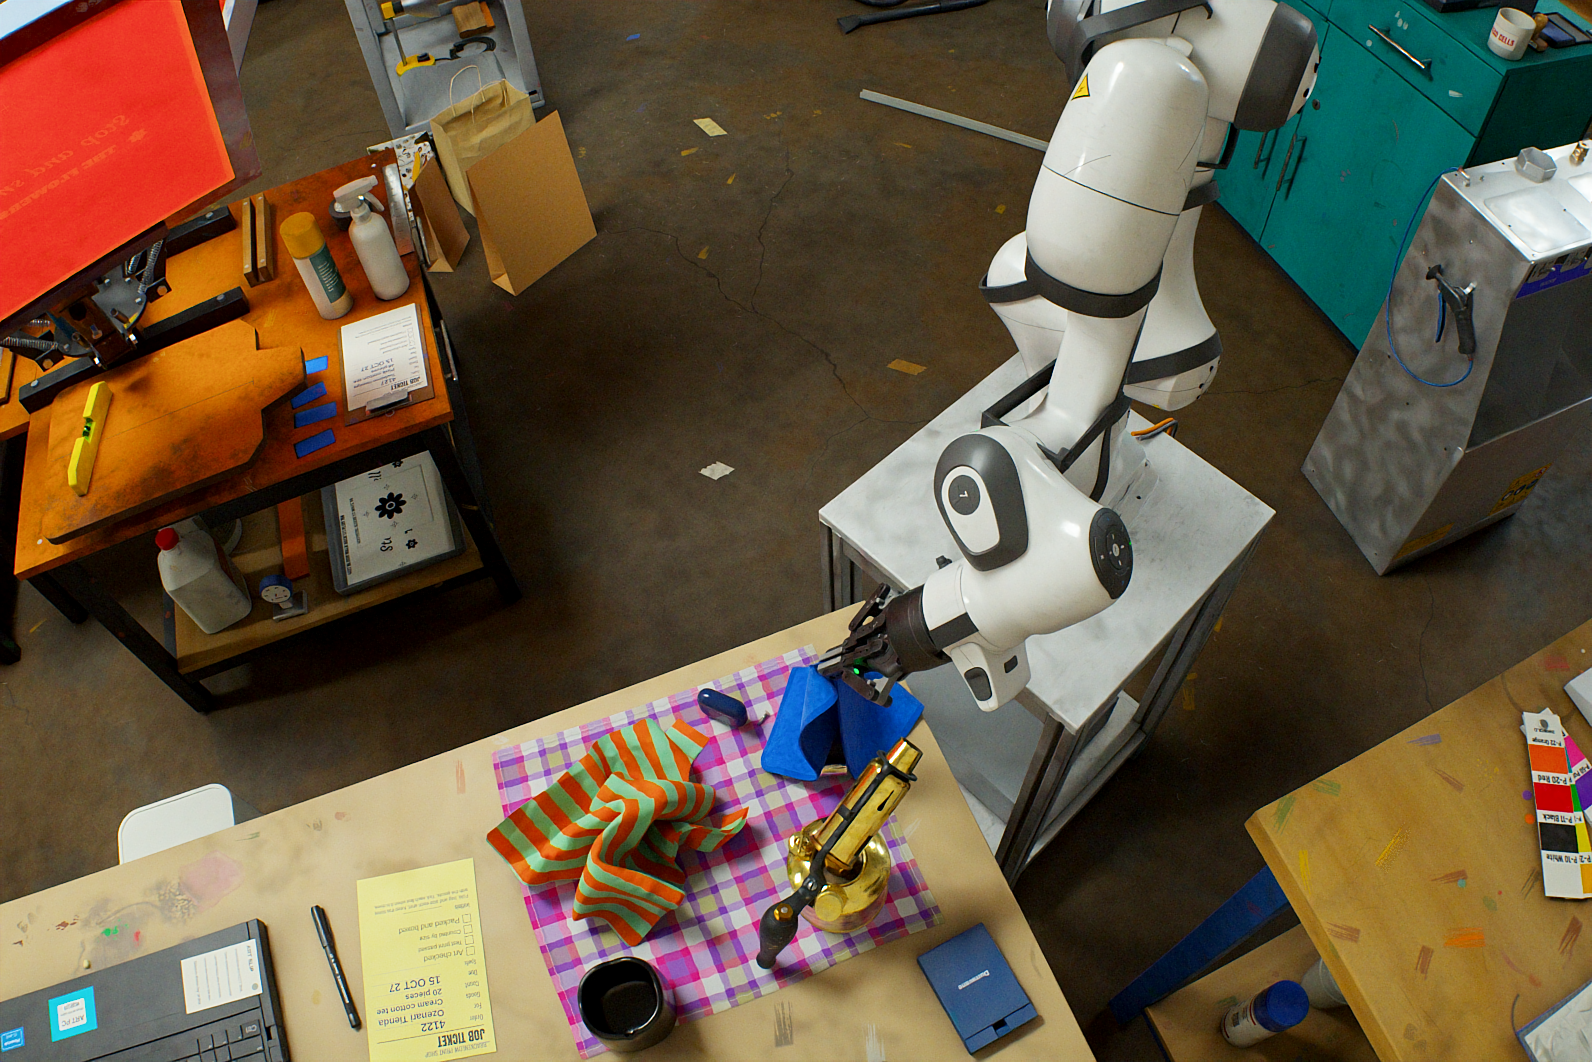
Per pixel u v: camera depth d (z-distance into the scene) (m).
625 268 2.756
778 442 2.394
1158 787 1.893
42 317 1.892
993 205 2.845
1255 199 2.572
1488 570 2.116
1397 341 1.860
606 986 1.027
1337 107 2.169
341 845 1.133
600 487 2.344
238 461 1.542
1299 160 2.358
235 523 2.083
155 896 1.097
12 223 1.075
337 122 3.284
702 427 2.429
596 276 2.744
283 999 1.032
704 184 2.948
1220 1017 1.469
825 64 3.294
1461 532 2.131
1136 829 1.850
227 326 1.723
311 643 2.143
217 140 1.257
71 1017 0.990
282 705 2.060
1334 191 2.284
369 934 1.073
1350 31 2.038
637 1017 1.015
